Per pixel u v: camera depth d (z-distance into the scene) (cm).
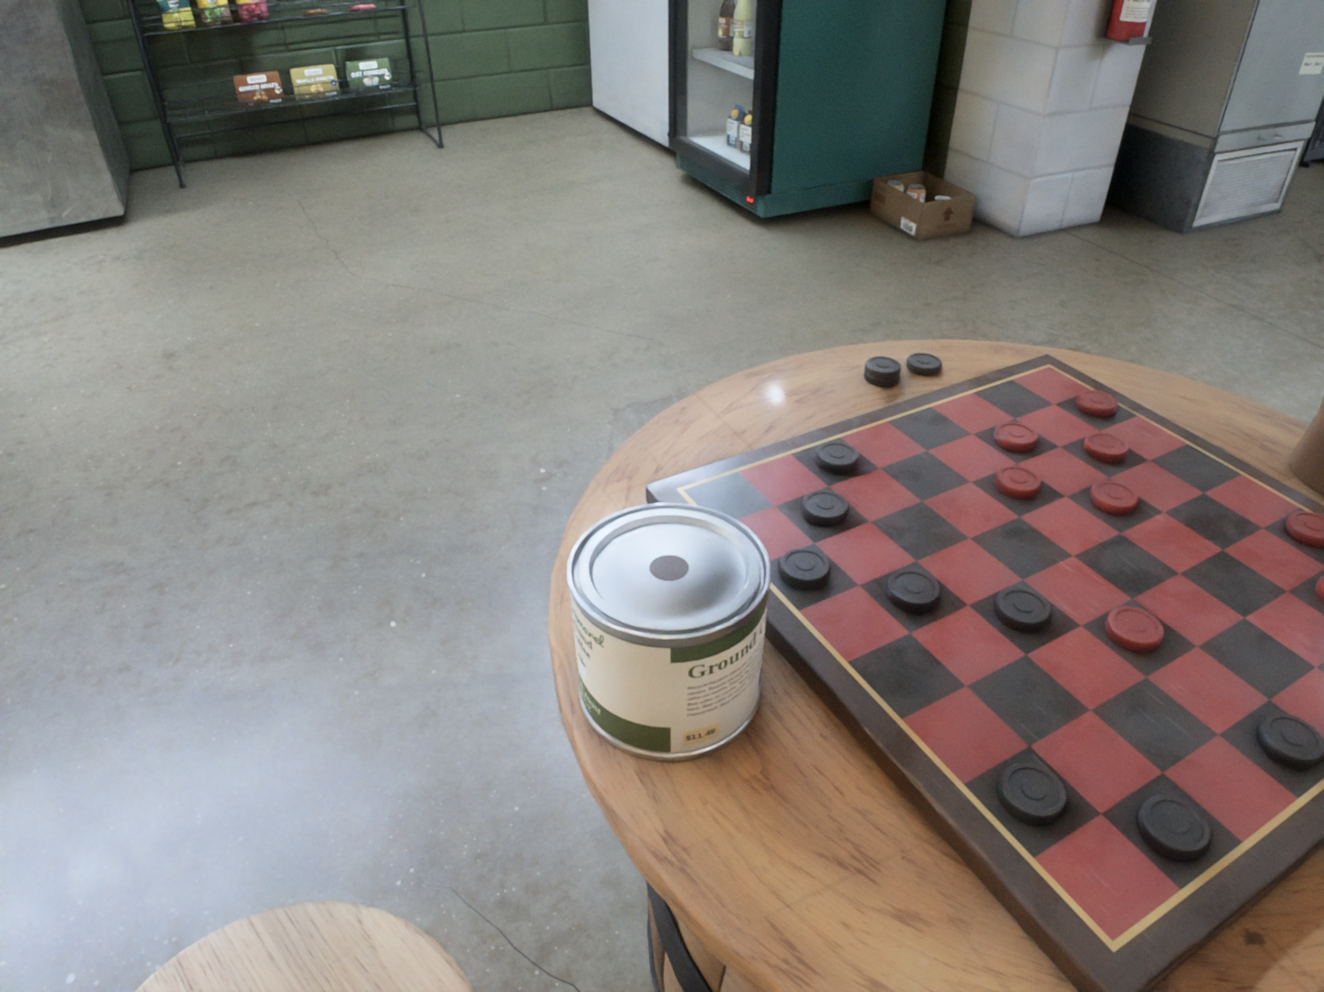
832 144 300.8
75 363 233.2
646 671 40.9
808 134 294.5
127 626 153.0
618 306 255.7
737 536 45.0
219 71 371.4
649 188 342.1
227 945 63.5
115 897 112.4
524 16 413.7
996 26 279.7
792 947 37.0
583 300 259.3
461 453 195.6
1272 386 216.9
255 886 114.1
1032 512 58.2
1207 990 34.9
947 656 48.1
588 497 62.7
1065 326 243.8
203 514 178.8
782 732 46.1
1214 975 35.4
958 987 35.5
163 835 120.0
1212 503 58.8
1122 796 40.7
